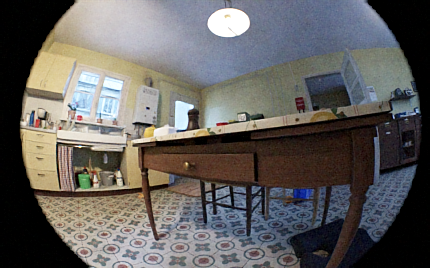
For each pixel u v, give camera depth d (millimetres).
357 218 148
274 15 1335
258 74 2858
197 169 431
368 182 155
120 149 1536
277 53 2251
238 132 331
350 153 205
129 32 1422
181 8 1211
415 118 565
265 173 317
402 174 607
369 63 1387
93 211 745
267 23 1516
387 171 985
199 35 1800
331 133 238
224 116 3301
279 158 302
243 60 2551
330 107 3926
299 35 1663
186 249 567
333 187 1311
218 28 1009
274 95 2633
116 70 1957
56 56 765
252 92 2936
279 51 2182
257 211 1128
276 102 2596
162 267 362
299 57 2286
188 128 520
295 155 281
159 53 2123
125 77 2113
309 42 1781
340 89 3545
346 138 215
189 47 2078
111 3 758
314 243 413
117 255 342
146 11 1125
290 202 1166
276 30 1642
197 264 430
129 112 2177
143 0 922
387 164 928
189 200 1513
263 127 286
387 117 133
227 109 3275
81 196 933
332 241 370
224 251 560
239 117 814
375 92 1372
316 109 3831
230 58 2483
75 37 972
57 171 740
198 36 1821
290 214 945
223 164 376
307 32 1548
